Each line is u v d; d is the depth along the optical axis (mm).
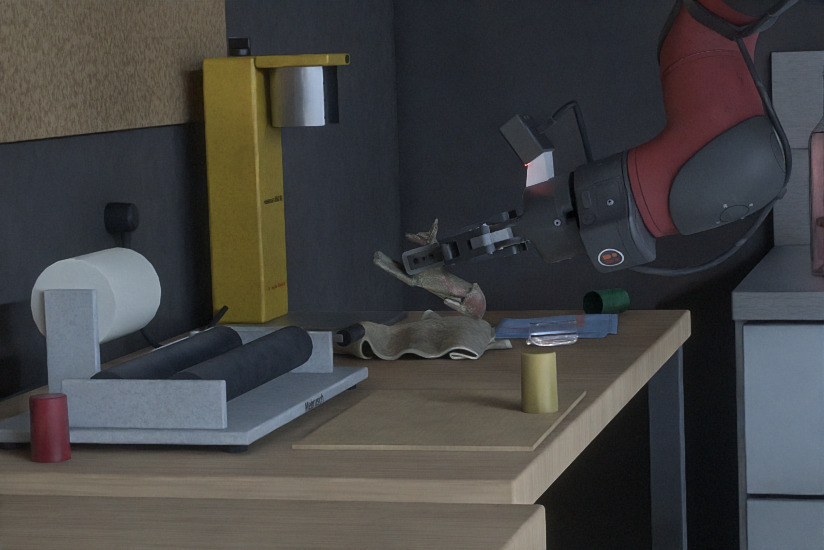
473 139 3698
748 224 3593
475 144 3698
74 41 2363
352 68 3459
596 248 1875
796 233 3547
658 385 2699
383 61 3642
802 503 2939
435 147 3716
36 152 2283
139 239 2564
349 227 3433
